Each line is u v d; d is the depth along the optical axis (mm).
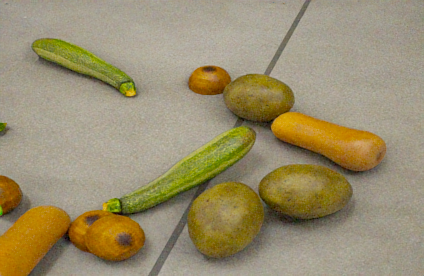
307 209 624
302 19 995
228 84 790
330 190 625
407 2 1027
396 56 905
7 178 670
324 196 623
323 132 712
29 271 598
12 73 902
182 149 762
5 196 655
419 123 786
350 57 907
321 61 901
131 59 920
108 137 784
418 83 852
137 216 679
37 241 606
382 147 694
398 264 619
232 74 882
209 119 805
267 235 653
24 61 925
